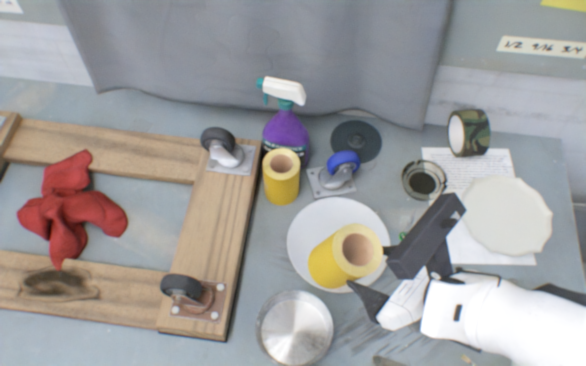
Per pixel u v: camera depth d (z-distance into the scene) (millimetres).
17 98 1334
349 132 1279
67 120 1299
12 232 1140
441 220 612
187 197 1188
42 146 1222
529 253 1102
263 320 1032
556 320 544
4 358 1004
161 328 998
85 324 1038
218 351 1013
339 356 1010
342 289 1059
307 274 1078
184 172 1188
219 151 1125
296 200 1186
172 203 1180
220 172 1160
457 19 997
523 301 577
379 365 998
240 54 1063
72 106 1321
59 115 1306
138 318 1015
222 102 1218
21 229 1144
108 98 1336
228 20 988
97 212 1104
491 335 588
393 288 1081
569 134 1265
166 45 1072
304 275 1073
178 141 1232
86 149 1209
